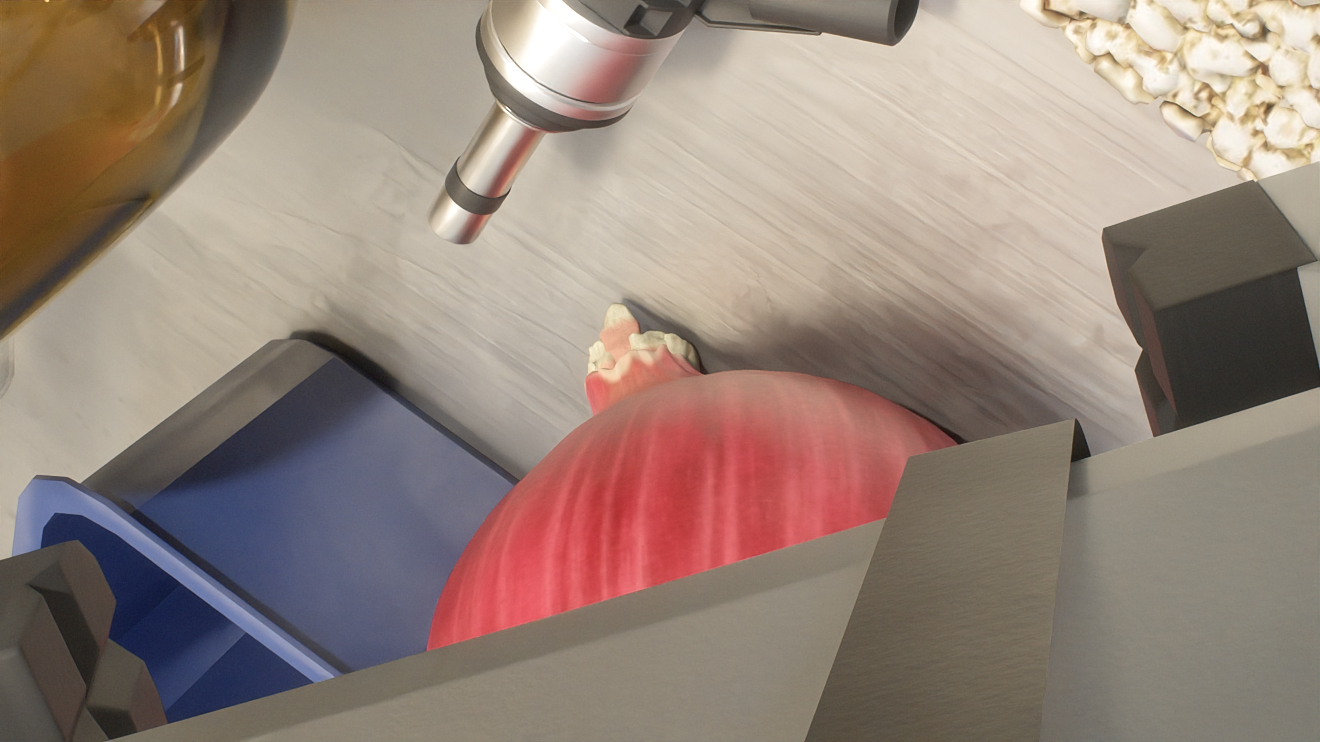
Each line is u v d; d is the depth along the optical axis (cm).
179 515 33.4
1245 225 13.8
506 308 33.8
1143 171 26.3
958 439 30.6
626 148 30.5
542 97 27.3
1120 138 26.2
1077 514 9.3
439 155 32.5
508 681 9.5
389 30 31.5
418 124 32.3
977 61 26.6
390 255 34.4
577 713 9.2
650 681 9.2
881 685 7.4
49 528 34.3
